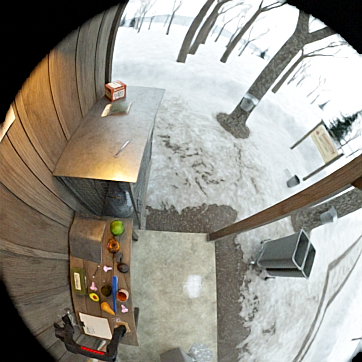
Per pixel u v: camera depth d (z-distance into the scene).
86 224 0.809
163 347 1.147
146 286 1.468
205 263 1.849
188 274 1.715
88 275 0.698
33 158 0.273
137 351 0.978
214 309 1.626
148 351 1.038
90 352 0.187
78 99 0.491
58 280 0.466
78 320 0.472
